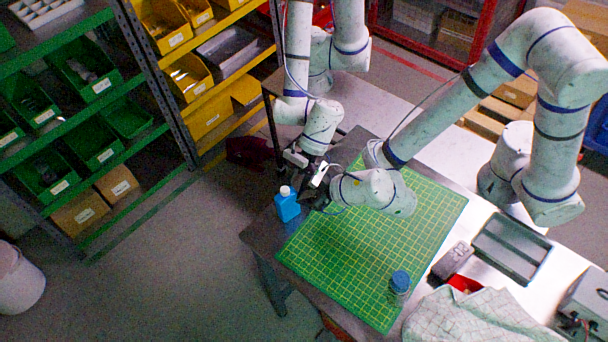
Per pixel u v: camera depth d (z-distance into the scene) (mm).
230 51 2860
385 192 1202
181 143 2694
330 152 1774
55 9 1862
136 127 2507
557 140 1103
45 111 2013
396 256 1474
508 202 1653
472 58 3063
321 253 1503
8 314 2399
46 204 2219
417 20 3405
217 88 2681
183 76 2733
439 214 1557
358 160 1734
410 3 3152
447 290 1367
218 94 2876
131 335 2286
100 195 2708
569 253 1435
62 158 2235
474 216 1545
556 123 1055
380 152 1351
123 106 2623
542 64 971
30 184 2311
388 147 1327
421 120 1243
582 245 2380
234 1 2446
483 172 1690
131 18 2014
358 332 1338
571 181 1292
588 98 951
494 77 1104
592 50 919
